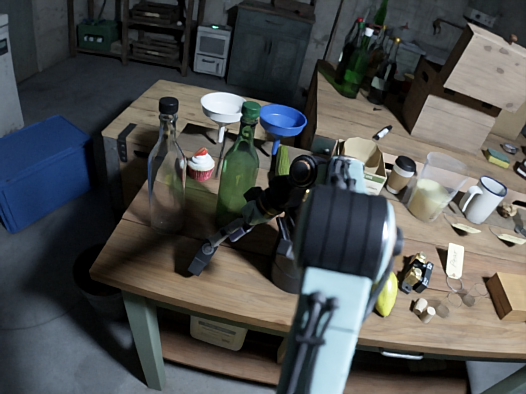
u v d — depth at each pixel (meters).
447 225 0.884
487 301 0.682
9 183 1.317
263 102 1.805
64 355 1.082
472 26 0.828
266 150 0.997
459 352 0.580
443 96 1.045
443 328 0.609
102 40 3.201
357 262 0.206
